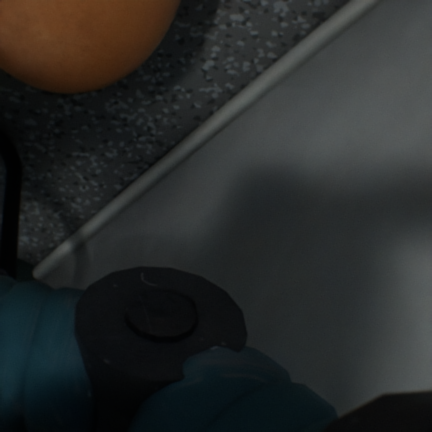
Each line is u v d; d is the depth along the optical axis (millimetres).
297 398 62
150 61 297
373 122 243
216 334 66
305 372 221
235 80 304
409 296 202
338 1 273
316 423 60
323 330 222
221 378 61
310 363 221
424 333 192
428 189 212
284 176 270
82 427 65
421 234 207
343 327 216
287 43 289
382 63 251
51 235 385
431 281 198
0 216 374
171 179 335
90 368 63
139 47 219
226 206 291
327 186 248
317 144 262
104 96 312
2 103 316
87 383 64
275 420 58
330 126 260
